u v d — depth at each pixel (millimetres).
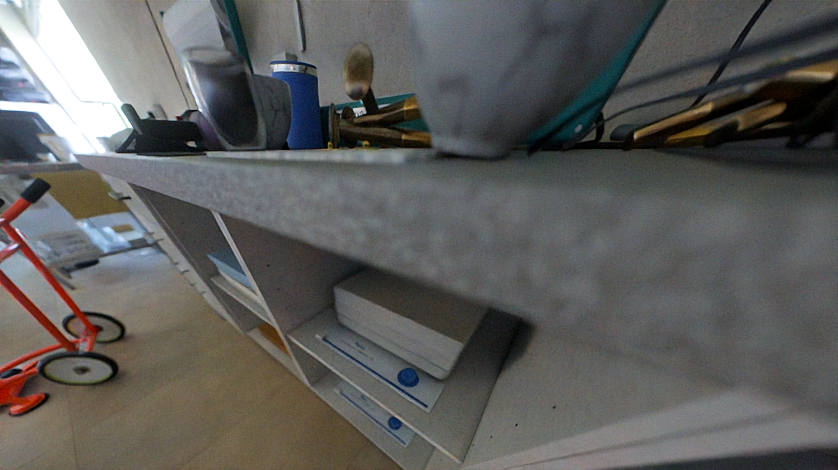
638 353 60
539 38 80
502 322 613
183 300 1663
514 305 74
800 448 350
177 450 838
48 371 926
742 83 140
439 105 112
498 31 81
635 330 57
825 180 51
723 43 271
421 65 106
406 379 444
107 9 1031
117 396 1024
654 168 77
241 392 1033
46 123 1610
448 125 118
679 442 111
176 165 193
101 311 1564
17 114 1516
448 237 74
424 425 391
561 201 51
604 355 176
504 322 613
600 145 285
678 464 337
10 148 1546
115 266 2162
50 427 914
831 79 143
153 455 825
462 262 76
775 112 156
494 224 63
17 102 2160
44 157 1508
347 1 470
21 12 2477
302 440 861
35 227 1768
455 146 127
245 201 152
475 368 489
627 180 55
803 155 87
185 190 219
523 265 65
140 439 872
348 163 120
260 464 798
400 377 463
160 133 462
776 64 130
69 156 1534
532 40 80
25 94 2169
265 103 235
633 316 56
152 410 967
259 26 624
